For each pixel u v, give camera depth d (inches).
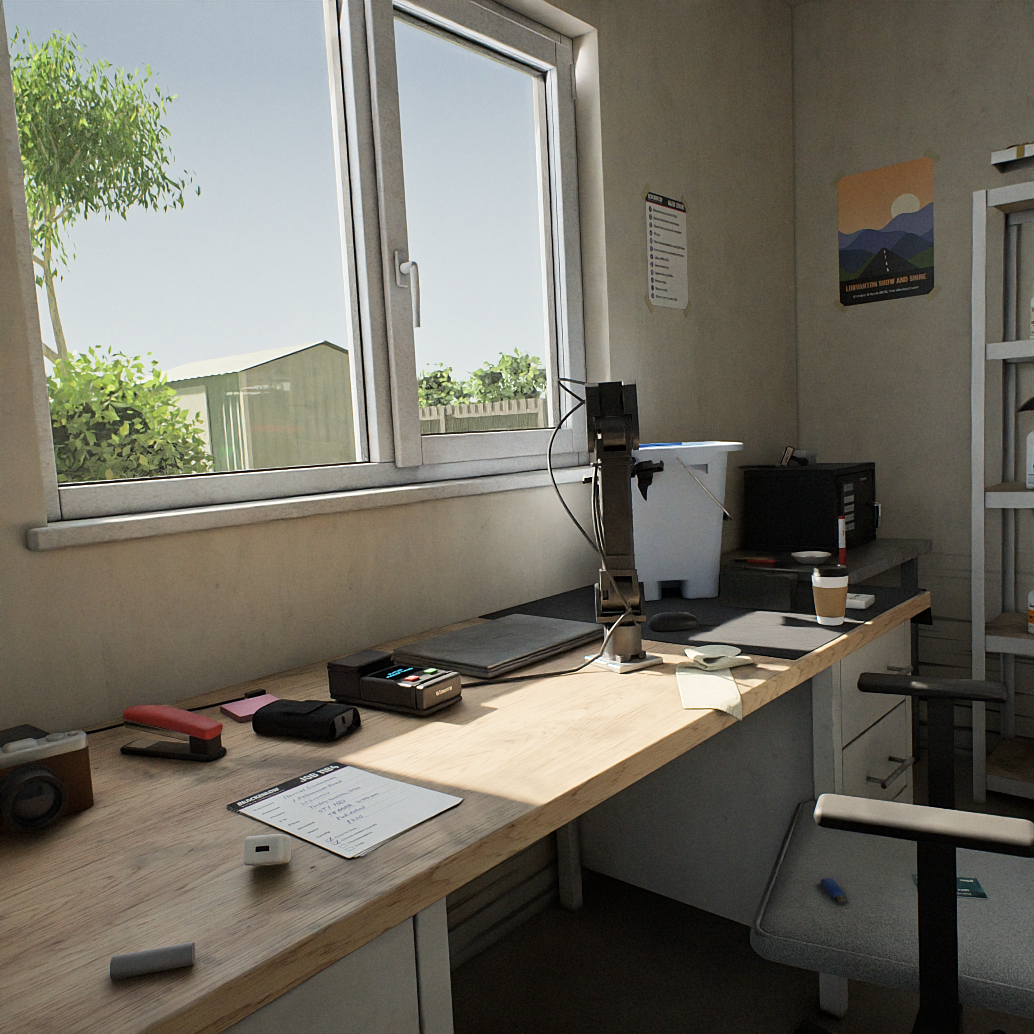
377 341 70.72
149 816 37.77
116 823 37.26
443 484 71.20
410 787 39.03
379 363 70.93
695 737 46.13
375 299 70.46
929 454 113.75
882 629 67.13
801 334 122.83
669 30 96.52
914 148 111.14
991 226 106.59
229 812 37.69
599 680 54.18
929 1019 41.09
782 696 67.81
